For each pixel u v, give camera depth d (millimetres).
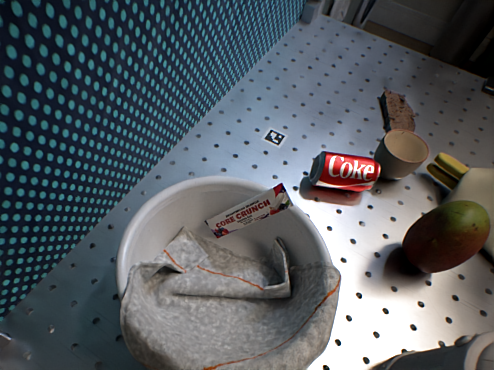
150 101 475
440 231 424
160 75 463
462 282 512
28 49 284
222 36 554
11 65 279
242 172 592
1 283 407
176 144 615
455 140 663
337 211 572
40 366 421
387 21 2588
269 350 362
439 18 2407
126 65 395
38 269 456
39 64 300
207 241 513
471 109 713
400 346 459
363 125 669
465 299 499
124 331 349
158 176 582
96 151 431
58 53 310
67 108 353
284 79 725
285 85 715
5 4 251
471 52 2265
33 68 297
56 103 338
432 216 444
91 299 466
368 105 699
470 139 667
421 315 483
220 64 600
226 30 555
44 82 313
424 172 617
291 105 686
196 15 462
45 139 350
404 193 590
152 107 487
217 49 562
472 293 504
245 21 596
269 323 435
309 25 834
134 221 407
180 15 432
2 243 374
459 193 552
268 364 331
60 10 290
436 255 447
